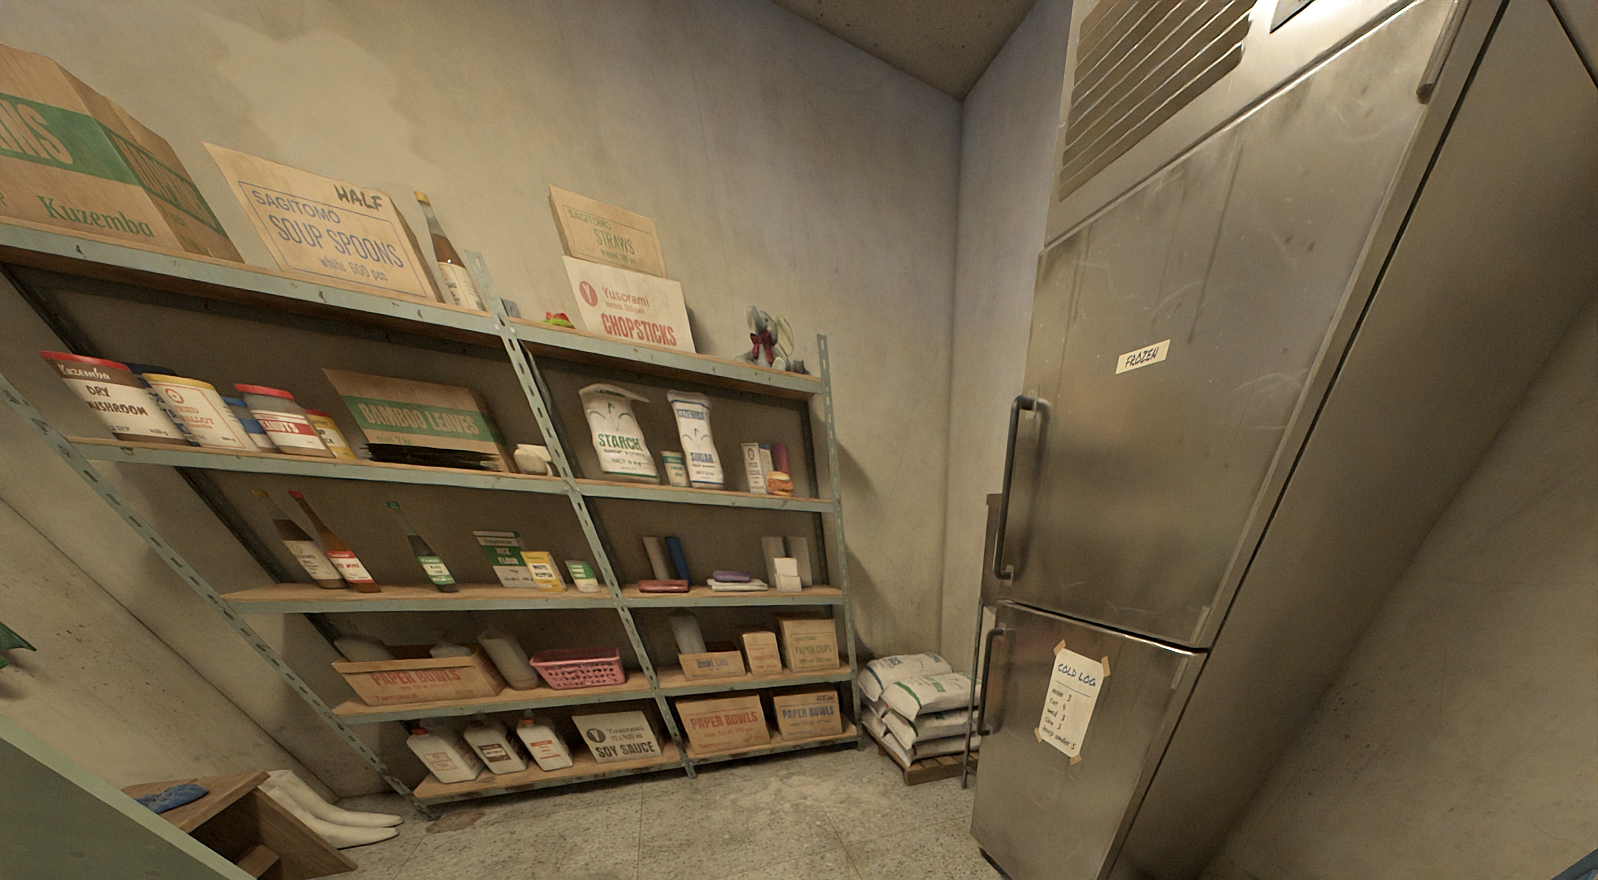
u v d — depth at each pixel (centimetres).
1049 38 134.2
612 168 143.9
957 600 270.1
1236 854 155.5
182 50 108.8
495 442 155.2
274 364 138.2
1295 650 96.5
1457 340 63.8
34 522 136.3
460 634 194.3
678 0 132.3
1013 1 134.8
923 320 200.4
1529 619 86.9
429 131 127.6
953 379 216.3
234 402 129.4
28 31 101.3
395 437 145.4
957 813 226.9
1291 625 89.8
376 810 202.6
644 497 165.9
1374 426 66.7
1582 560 80.0
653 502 196.6
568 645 213.7
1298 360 57.4
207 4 107.2
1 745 64.3
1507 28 42.8
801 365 190.6
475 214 138.2
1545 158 52.8
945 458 238.0
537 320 154.8
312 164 123.3
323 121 120.6
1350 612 97.3
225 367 135.1
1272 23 51.8
